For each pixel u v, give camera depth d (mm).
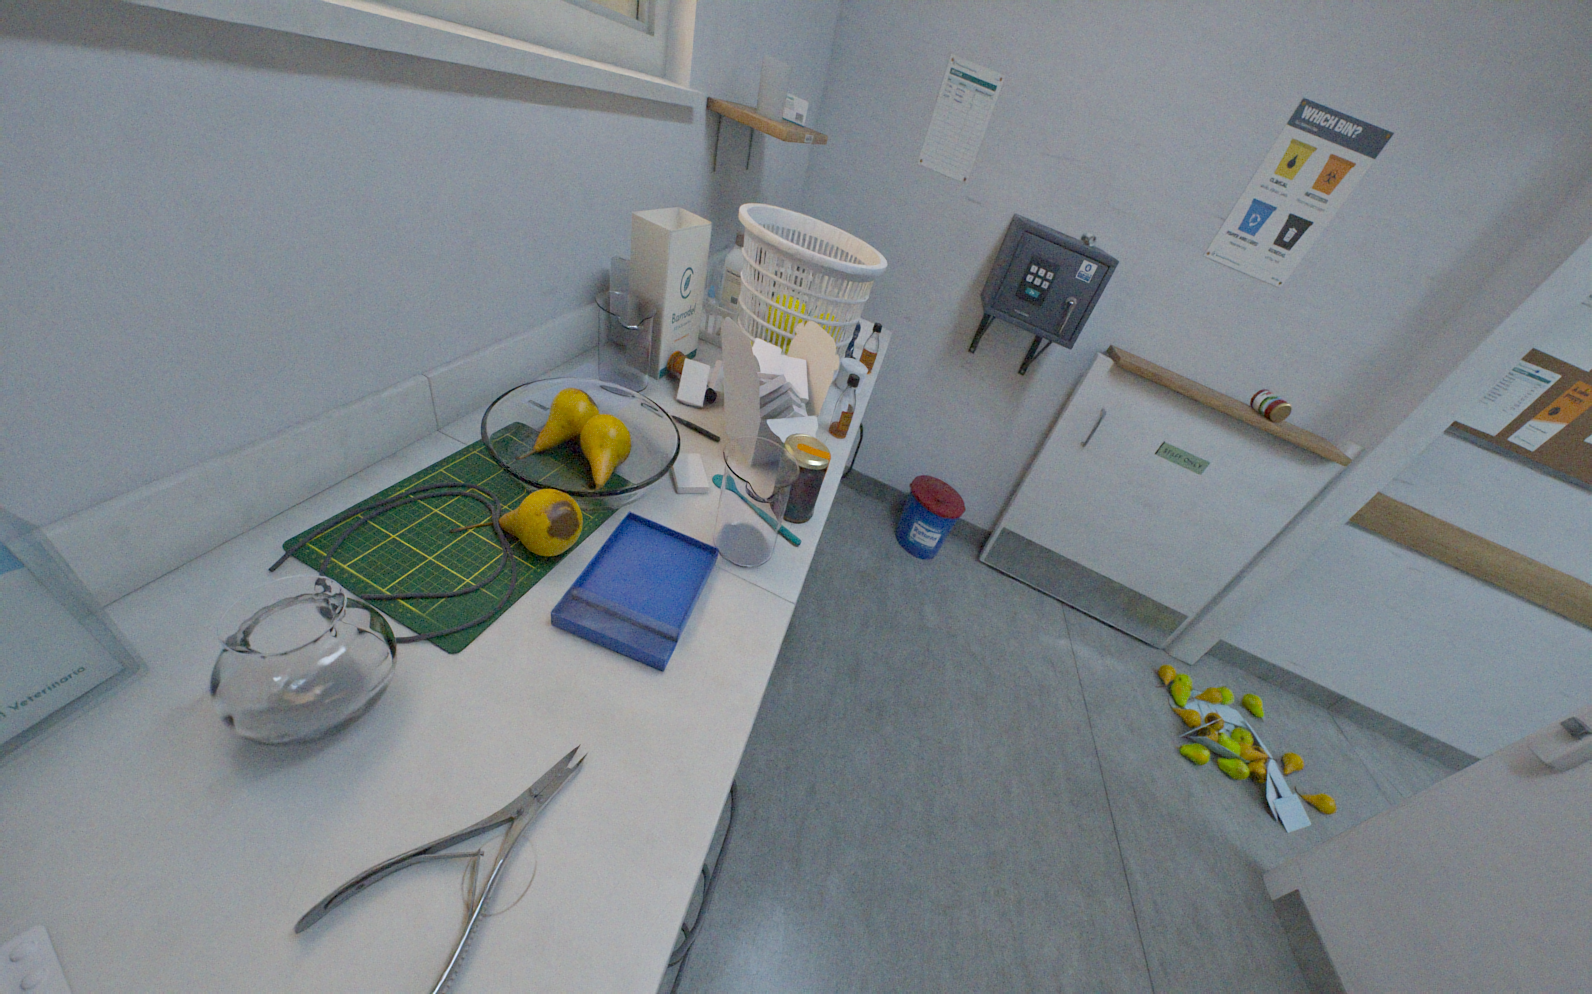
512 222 684
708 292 1207
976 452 2369
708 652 540
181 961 287
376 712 406
